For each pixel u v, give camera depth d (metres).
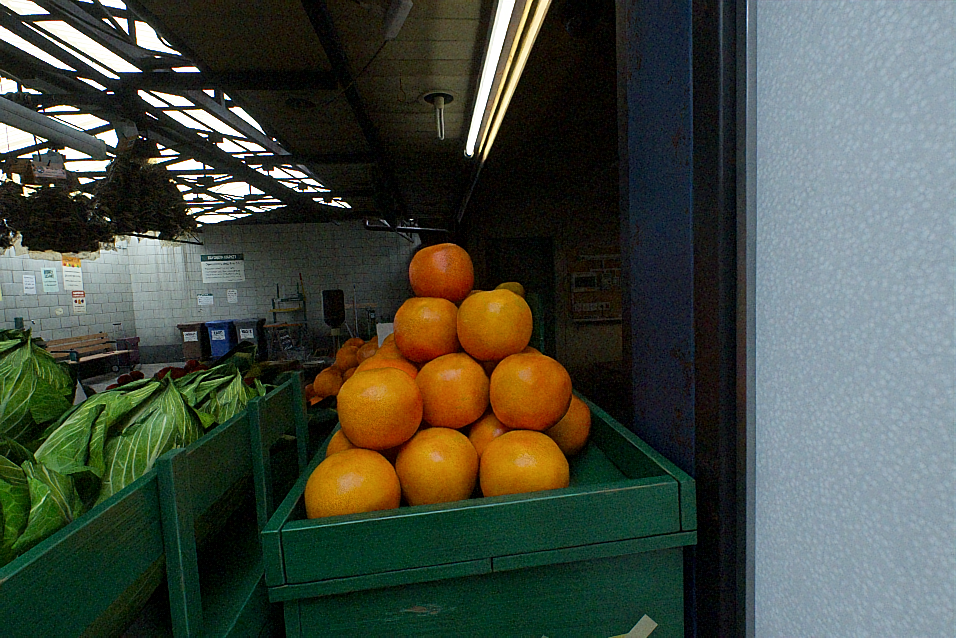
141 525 0.317
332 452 0.557
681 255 0.478
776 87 0.375
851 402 0.321
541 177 4.294
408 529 0.421
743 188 0.395
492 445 0.495
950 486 0.261
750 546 0.416
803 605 0.374
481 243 5.370
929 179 0.264
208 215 8.642
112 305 9.111
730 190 0.410
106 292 8.965
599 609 0.456
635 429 0.614
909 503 0.284
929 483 0.272
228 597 0.511
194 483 0.386
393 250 10.177
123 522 0.299
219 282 9.872
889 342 0.292
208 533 0.578
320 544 0.414
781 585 0.398
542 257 5.558
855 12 0.303
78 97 1.568
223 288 9.892
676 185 0.481
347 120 2.132
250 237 9.866
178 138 5.578
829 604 0.348
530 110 1.902
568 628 0.455
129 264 9.671
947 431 0.261
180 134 5.288
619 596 0.457
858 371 0.314
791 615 0.388
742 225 0.399
